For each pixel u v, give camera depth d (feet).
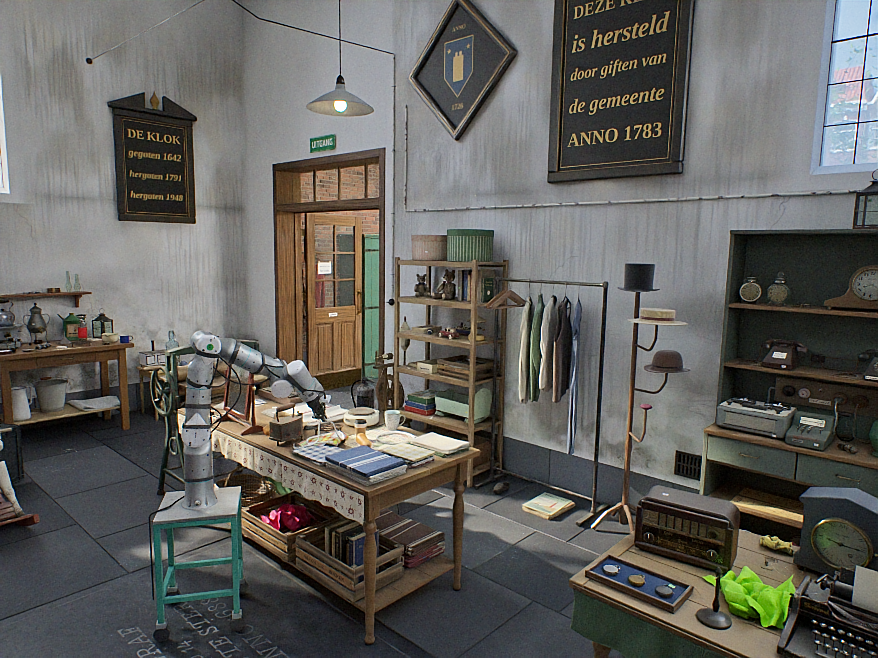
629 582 5.955
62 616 9.371
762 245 11.037
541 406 14.780
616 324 13.244
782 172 10.807
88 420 19.751
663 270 12.429
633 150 12.565
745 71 11.073
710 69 11.478
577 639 9.036
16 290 18.033
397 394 16.272
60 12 18.128
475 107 15.139
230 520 8.830
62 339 18.150
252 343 14.313
